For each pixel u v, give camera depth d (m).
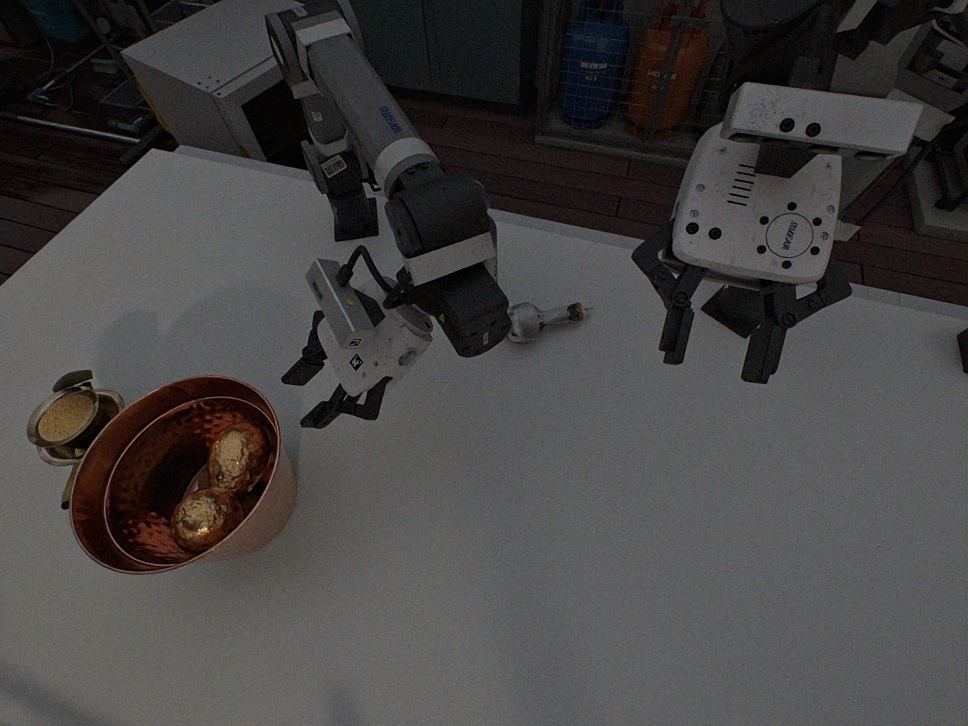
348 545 0.586
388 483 0.624
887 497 0.592
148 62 1.312
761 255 0.318
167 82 1.314
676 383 0.686
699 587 0.547
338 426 0.670
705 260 0.325
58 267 0.854
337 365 0.489
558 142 2.393
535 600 0.546
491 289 0.409
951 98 0.488
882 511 0.583
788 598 0.538
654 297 0.768
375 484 0.624
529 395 0.684
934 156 2.117
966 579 0.541
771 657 0.509
